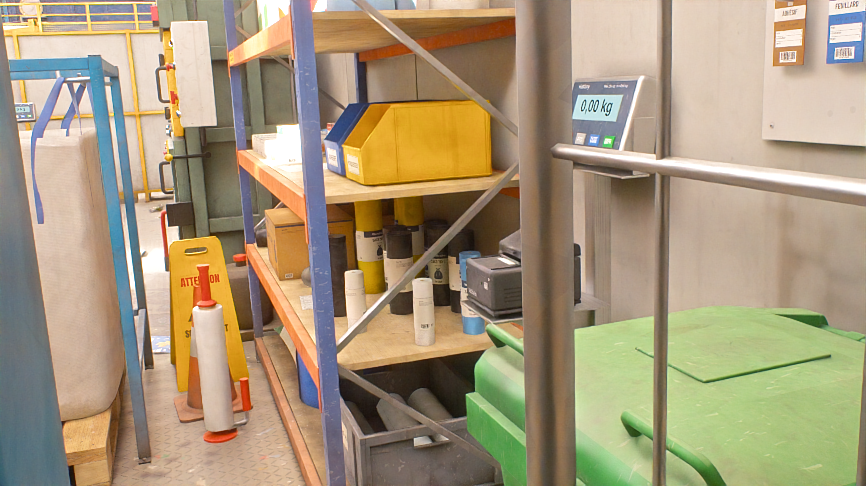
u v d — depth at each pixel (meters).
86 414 2.728
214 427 2.815
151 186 9.364
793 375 0.805
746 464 0.657
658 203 0.236
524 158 0.302
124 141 3.443
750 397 0.756
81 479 2.493
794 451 0.674
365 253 2.554
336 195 1.856
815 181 0.177
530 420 0.323
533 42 0.290
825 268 1.151
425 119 1.995
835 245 1.129
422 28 2.199
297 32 1.709
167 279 5.369
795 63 1.115
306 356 2.071
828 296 1.151
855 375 0.798
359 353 2.011
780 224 1.227
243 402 2.909
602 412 0.779
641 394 0.789
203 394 2.804
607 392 0.808
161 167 4.181
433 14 1.857
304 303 2.501
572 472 0.327
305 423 2.661
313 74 1.735
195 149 4.097
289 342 3.334
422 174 2.017
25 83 8.750
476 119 2.039
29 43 8.697
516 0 0.293
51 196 2.569
